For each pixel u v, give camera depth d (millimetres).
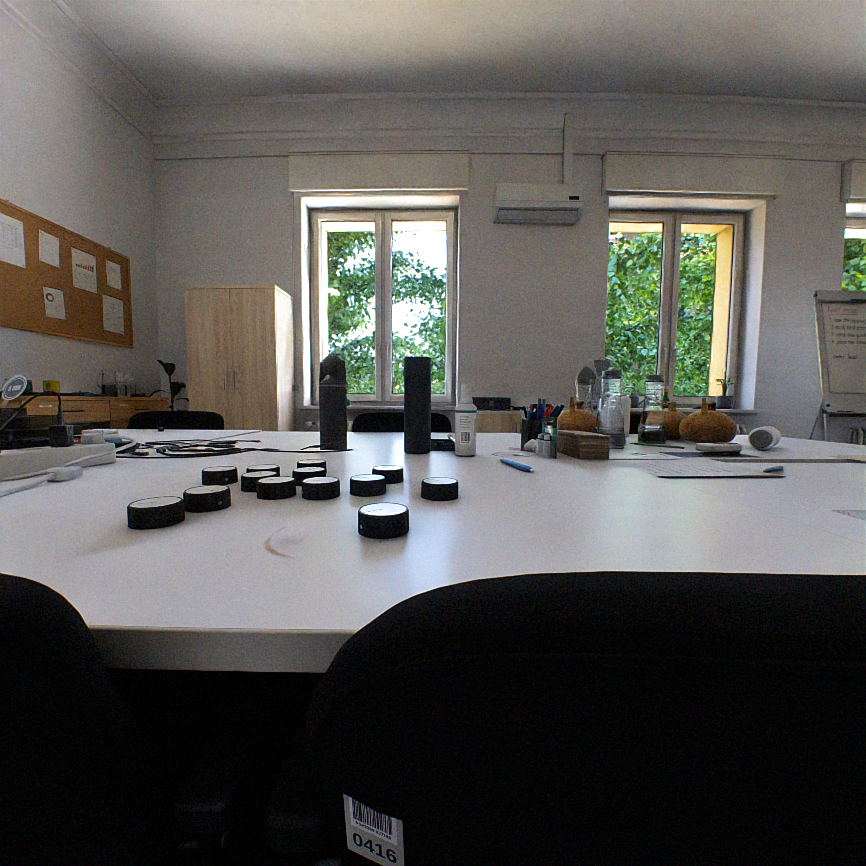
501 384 3719
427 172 3460
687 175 3413
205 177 3604
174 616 224
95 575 273
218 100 3366
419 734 124
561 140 3509
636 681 100
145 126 3455
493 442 1378
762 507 565
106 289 3114
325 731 144
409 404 928
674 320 3842
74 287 2828
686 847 111
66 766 165
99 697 172
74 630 163
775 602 103
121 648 211
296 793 225
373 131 3533
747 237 3749
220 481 575
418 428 928
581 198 3358
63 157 2708
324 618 225
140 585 260
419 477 650
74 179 2804
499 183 3403
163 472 673
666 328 3850
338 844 202
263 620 222
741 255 3771
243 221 3633
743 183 3407
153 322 3674
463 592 131
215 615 226
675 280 3807
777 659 93
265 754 266
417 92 3312
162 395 3797
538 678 106
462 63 3017
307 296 3836
